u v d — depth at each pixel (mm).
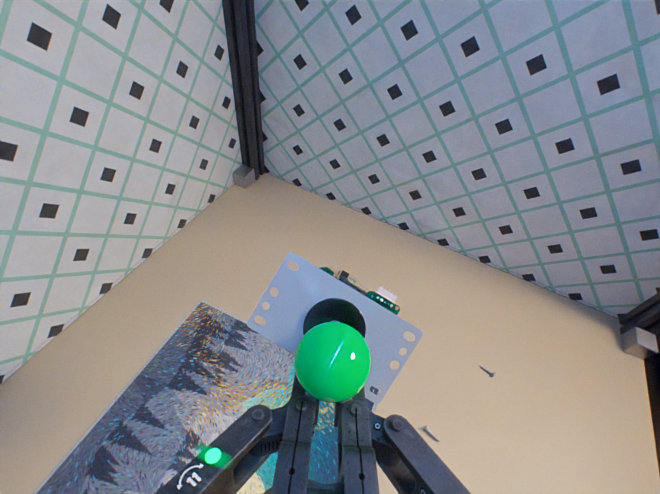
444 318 648
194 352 556
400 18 513
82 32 412
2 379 499
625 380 602
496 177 609
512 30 463
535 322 663
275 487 117
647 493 491
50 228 474
